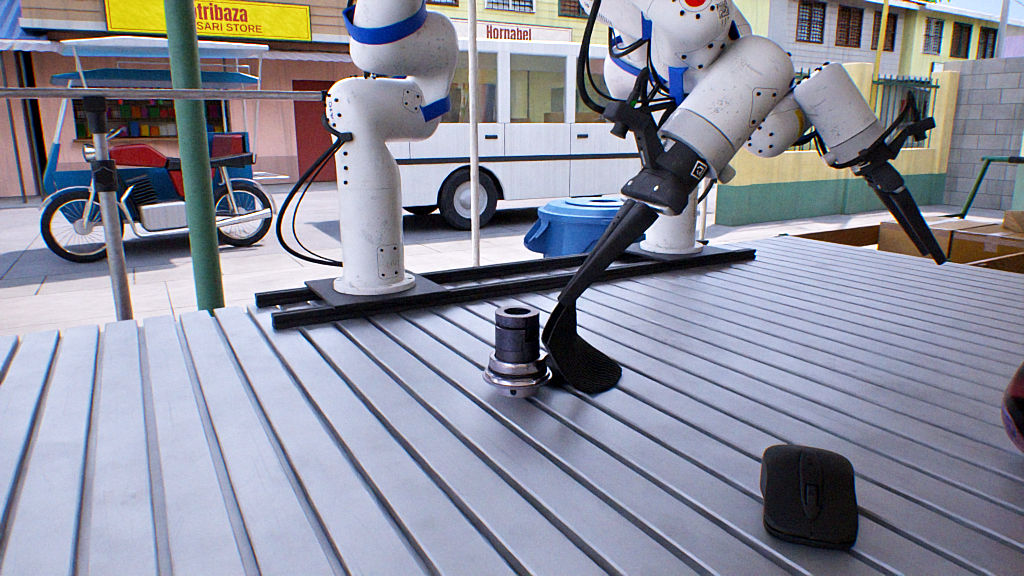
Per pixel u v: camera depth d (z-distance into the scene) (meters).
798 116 0.959
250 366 0.754
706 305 1.006
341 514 0.463
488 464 0.550
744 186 7.201
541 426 0.600
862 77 7.861
